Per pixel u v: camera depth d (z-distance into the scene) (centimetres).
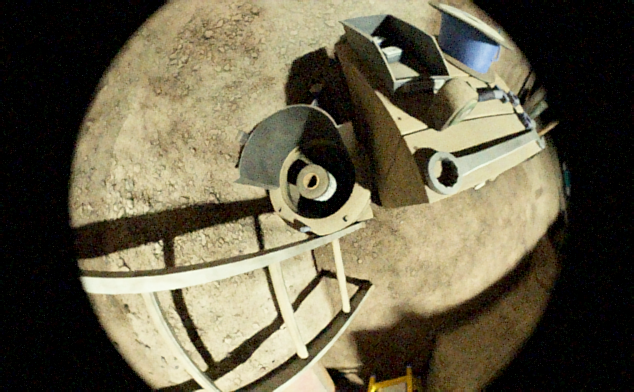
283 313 29.9
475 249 53.0
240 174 35.8
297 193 67.1
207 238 36.2
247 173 38.5
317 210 77.1
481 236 51.9
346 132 28.9
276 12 13.2
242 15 10.7
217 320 25.2
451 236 62.0
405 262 71.8
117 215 9.7
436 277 62.6
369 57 14.2
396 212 76.3
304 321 56.1
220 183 50.6
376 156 42.3
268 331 37.4
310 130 43.6
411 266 70.1
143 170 19.5
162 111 23.4
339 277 54.6
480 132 10.4
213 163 49.6
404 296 68.9
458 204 61.4
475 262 51.6
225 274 20.1
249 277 43.2
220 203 46.8
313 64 35.5
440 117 11.0
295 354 29.7
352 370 70.0
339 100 53.9
